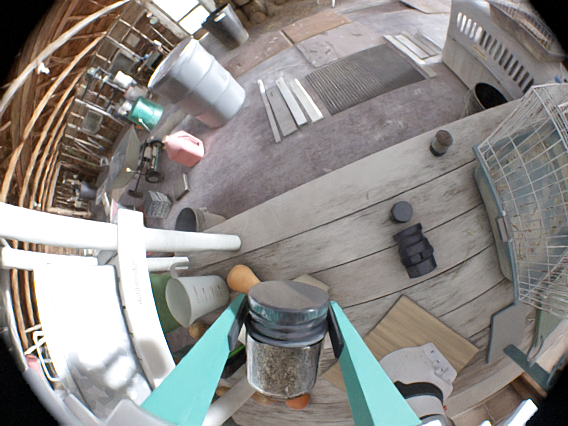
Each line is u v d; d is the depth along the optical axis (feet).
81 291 0.410
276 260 1.413
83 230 0.453
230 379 1.393
